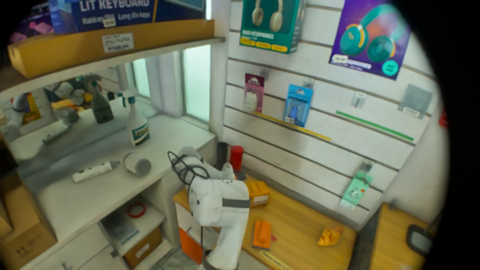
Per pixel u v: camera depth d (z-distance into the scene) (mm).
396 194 633
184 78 1080
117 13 459
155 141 995
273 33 541
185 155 651
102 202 693
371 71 439
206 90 1047
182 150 671
